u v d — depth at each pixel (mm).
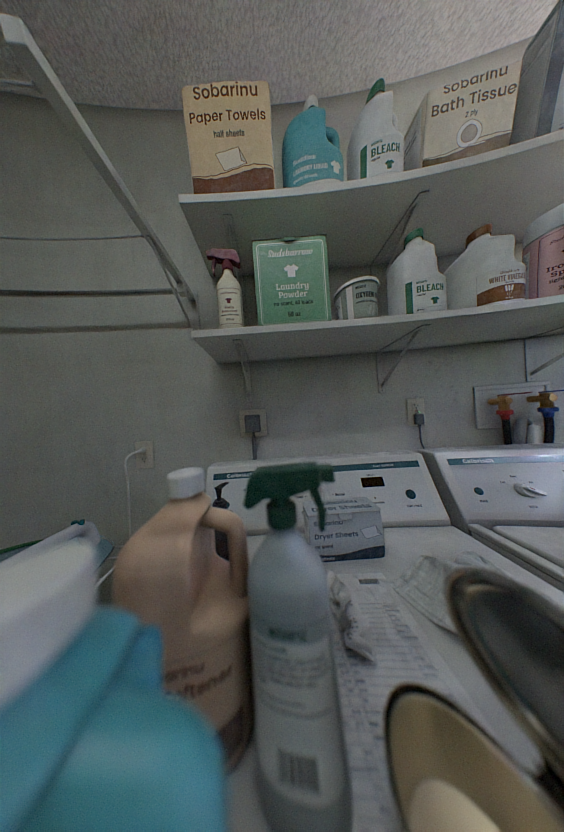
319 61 698
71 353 750
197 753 75
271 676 168
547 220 532
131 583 183
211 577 230
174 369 747
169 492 210
